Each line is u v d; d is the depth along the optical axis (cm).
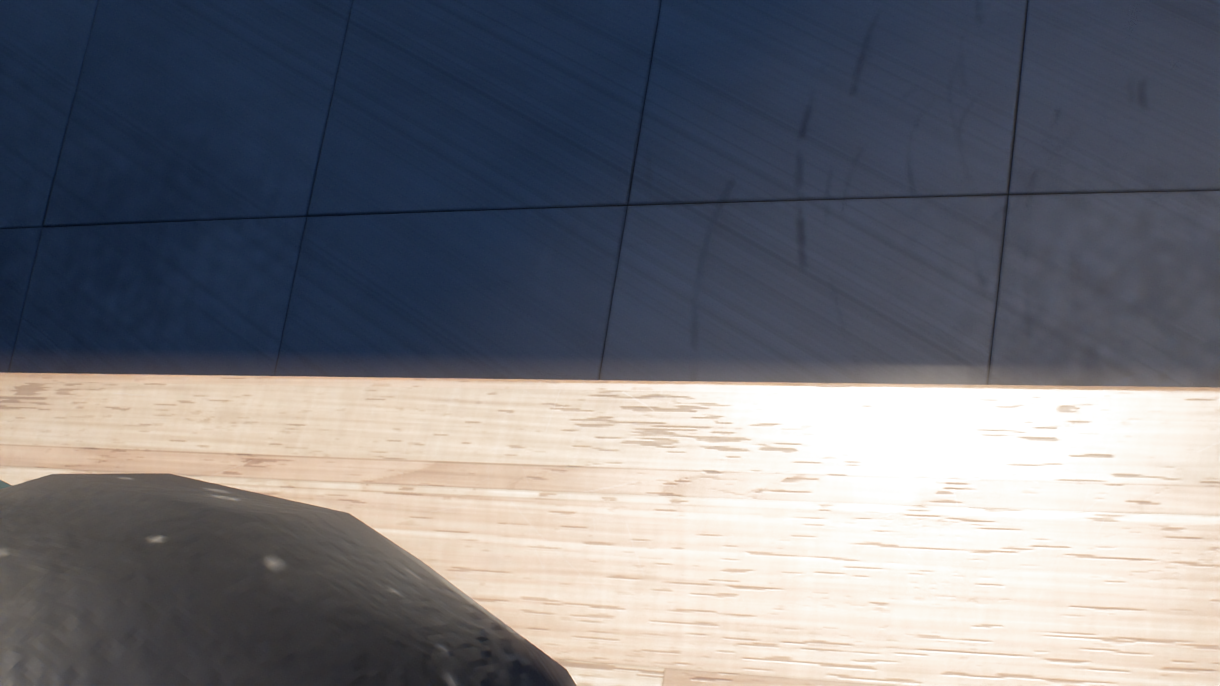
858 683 49.6
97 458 62.5
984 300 152.0
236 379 60.9
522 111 176.0
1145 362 145.0
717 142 166.4
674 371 161.9
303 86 188.0
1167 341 144.7
